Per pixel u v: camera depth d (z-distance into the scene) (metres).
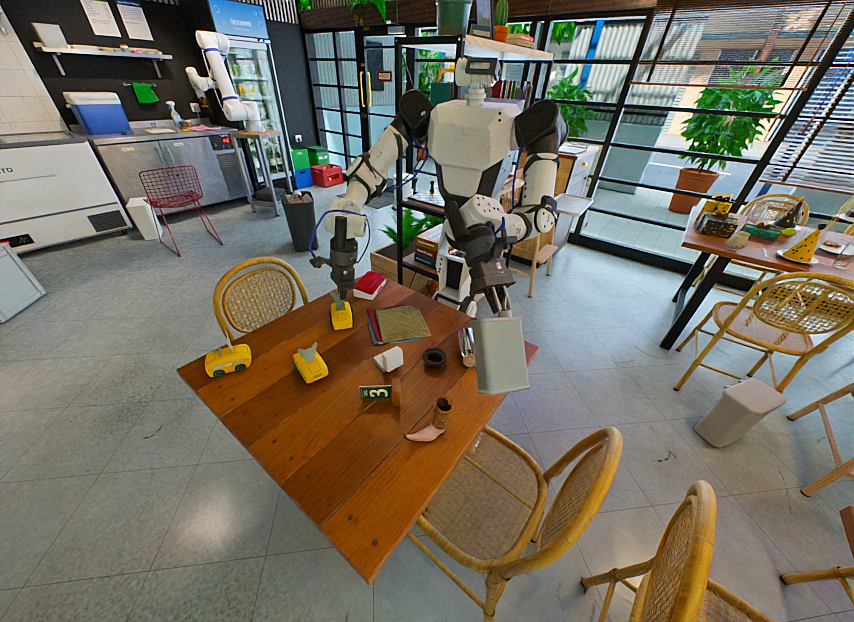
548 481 1.019
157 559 1.180
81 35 3.102
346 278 1.039
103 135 3.163
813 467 1.561
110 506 1.316
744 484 1.482
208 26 3.374
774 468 1.550
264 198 4.008
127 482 1.395
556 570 1.195
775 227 2.115
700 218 2.070
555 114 0.872
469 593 0.965
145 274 2.796
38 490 1.356
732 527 1.334
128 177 3.243
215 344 2.114
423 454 0.753
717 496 1.434
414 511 0.653
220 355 0.904
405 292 1.318
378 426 0.809
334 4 4.085
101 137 3.072
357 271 2.969
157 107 3.720
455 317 1.191
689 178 4.412
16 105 2.970
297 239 3.154
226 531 1.259
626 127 5.091
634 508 1.381
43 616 1.048
